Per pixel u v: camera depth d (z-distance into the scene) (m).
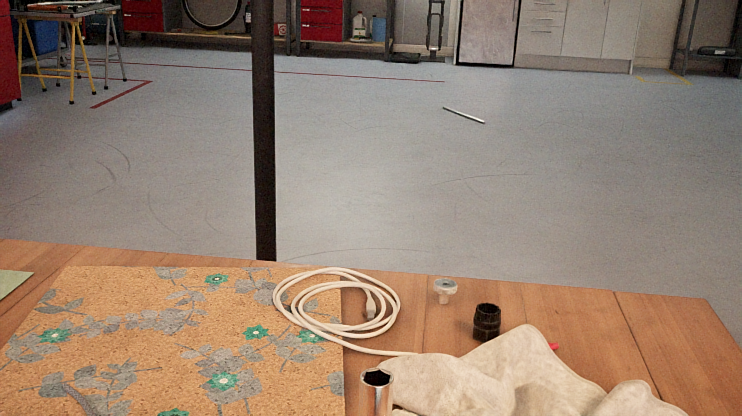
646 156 4.381
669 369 0.625
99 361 0.594
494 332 0.651
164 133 4.447
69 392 0.548
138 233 2.984
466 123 4.991
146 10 7.400
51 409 0.533
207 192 3.481
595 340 0.666
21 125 4.493
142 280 0.733
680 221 3.360
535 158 4.247
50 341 0.620
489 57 7.173
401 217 3.270
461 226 3.196
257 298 0.707
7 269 0.755
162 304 0.688
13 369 0.579
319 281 0.747
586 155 4.350
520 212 3.390
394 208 3.375
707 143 4.732
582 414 0.556
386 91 5.915
